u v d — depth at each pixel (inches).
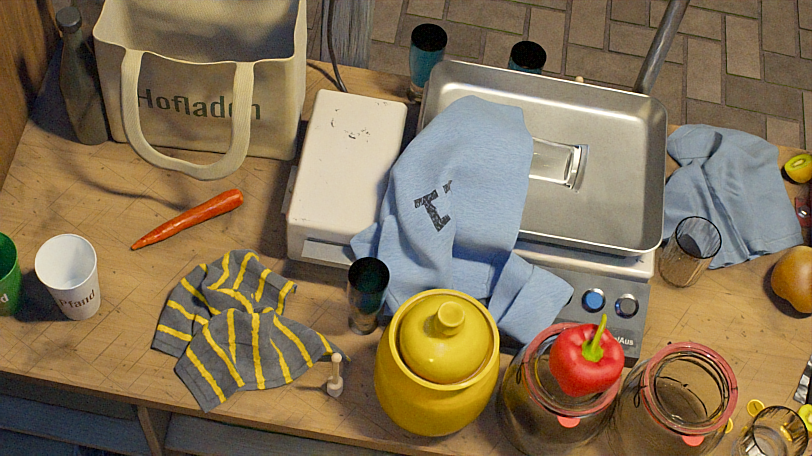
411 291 58.03
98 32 57.24
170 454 74.93
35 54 63.83
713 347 61.44
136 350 58.54
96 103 61.13
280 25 61.61
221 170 58.39
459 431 57.94
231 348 58.55
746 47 116.32
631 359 59.50
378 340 60.02
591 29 115.57
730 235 64.58
